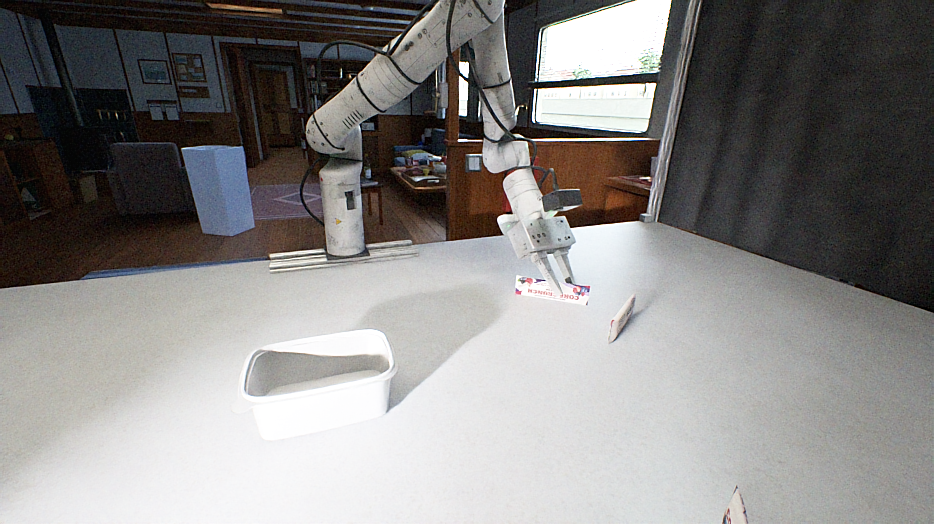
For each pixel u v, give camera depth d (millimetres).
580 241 1209
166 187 4141
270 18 4969
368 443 476
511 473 442
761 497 421
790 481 440
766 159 1084
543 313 784
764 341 706
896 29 831
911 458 473
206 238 3902
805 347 691
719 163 1210
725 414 534
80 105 5868
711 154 1249
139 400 535
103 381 569
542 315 776
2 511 389
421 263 1015
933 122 806
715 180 1227
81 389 553
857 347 694
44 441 469
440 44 715
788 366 638
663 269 1012
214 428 493
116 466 439
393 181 6938
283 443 473
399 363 624
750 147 1130
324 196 936
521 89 4182
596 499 415
